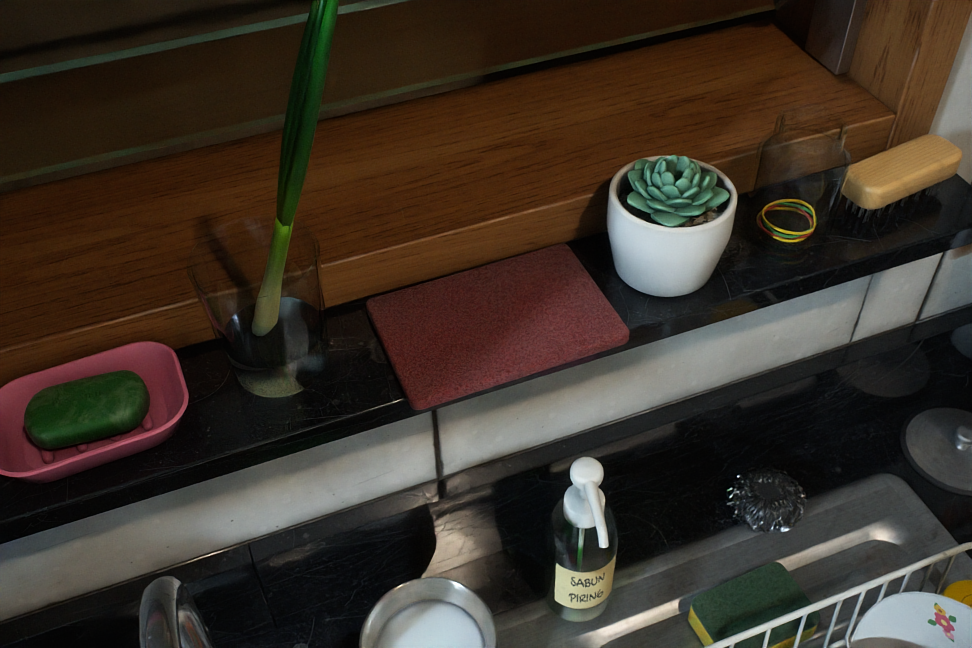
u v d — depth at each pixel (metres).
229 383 0.612
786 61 0.789
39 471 0.538
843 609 0.874
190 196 0.681
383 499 0.827
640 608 0.872
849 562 0.907
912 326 0.956
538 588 0.891
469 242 0.659
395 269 0.651
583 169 0.692
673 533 0.929
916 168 0.697
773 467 0.940
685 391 0.893
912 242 0.692
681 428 0.891
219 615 0.819
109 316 0.597
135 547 0.756
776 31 0.824
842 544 0.917
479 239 0.661
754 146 0.707
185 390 0.577
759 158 0.709
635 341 0.647
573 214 0.678
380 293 0.672
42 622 0.753
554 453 0.857
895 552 0.913
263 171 0.700
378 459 0.794
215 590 0.794
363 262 0.637
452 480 0.839
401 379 0.600
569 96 0.760
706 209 0.623
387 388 0.606
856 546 0.919
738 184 0.720
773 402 0.921
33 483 0.553
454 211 0.662
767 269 0.675
